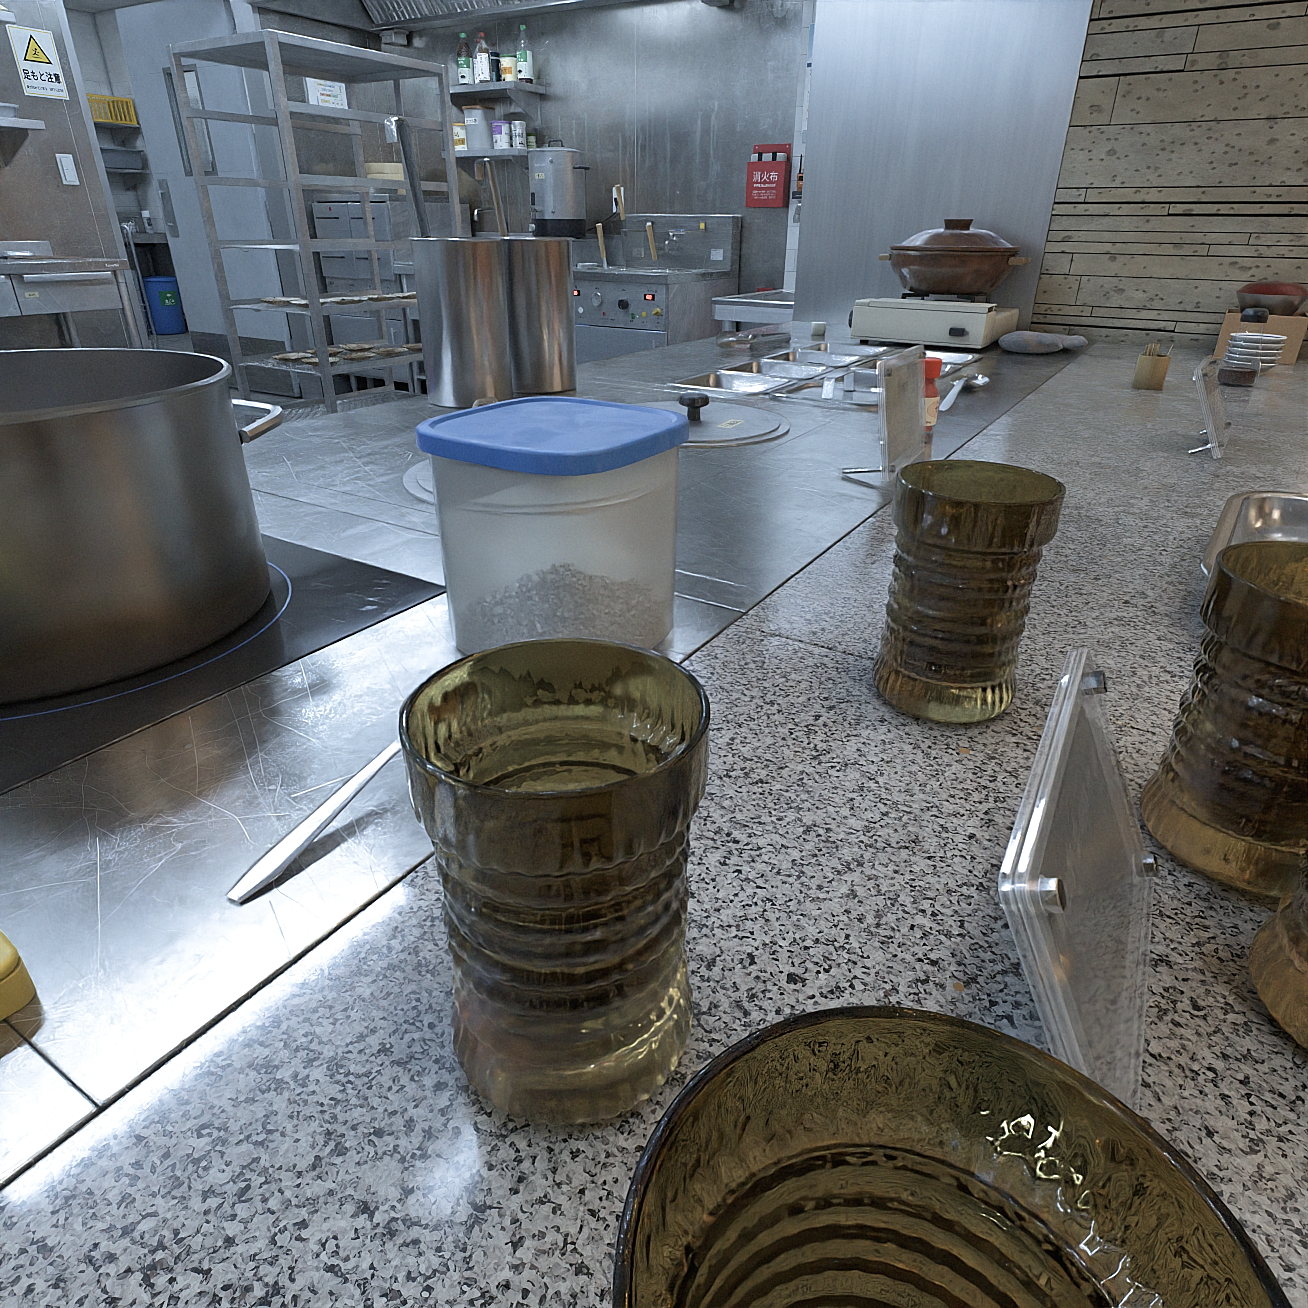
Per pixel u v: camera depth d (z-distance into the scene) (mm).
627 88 4311
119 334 4172
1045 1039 267
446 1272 206
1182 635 533
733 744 416
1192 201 1726
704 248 4306
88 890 322
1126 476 874
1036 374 1474
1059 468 900
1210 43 1624
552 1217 218
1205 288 1769
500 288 1124
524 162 4623
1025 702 456
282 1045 262
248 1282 204
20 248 3731
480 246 1078
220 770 392
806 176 2098
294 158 2329
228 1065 256
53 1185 224
